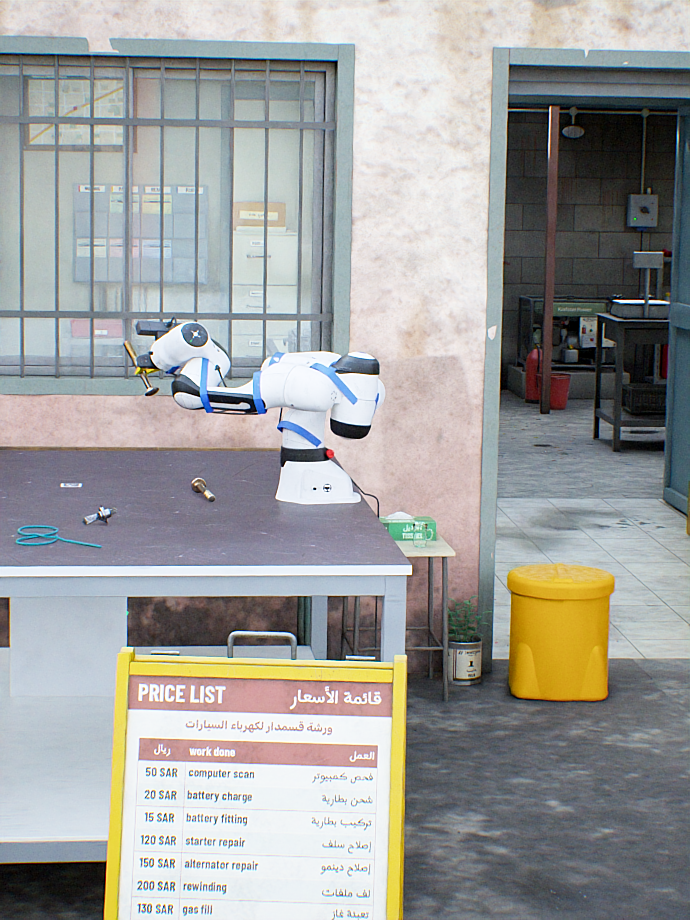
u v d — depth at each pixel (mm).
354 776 3490
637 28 6814
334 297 6846
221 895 3468
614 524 10117
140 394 6834
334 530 4958
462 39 6766
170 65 6794
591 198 16141
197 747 3509
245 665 3564
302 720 3508
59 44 6651
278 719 3510
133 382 6826
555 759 6050
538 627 6684
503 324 16220
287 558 4592
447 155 6820
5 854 4542
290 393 5024
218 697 3521
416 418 6932
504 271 16161
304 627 6578
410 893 4905
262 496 5451
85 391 6816
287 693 3517
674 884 4999
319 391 4999
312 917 3455
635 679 7019
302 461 5357
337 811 3481
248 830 3483
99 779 4976
